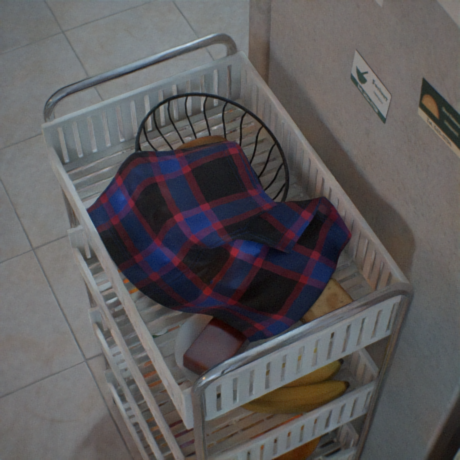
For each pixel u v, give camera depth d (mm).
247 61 1239
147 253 1166
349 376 1335
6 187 2198
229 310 1087
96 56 2440
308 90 1227
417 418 1323
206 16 2527
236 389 1051
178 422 1490
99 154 1258
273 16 1236
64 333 1982
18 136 2285
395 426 1420
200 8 2544
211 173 1142
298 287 1120
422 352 1218
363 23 1016
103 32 2490
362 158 1157
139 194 1157
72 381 1919
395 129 1046
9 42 2469
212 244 1102
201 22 2513
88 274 1374
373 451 1565
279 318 1097
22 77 2397
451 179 974
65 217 2151
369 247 1103
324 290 1120
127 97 1204
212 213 1113
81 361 1946
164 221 1129
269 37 1305
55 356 1951
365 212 1213
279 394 1274
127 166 1175
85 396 1901
